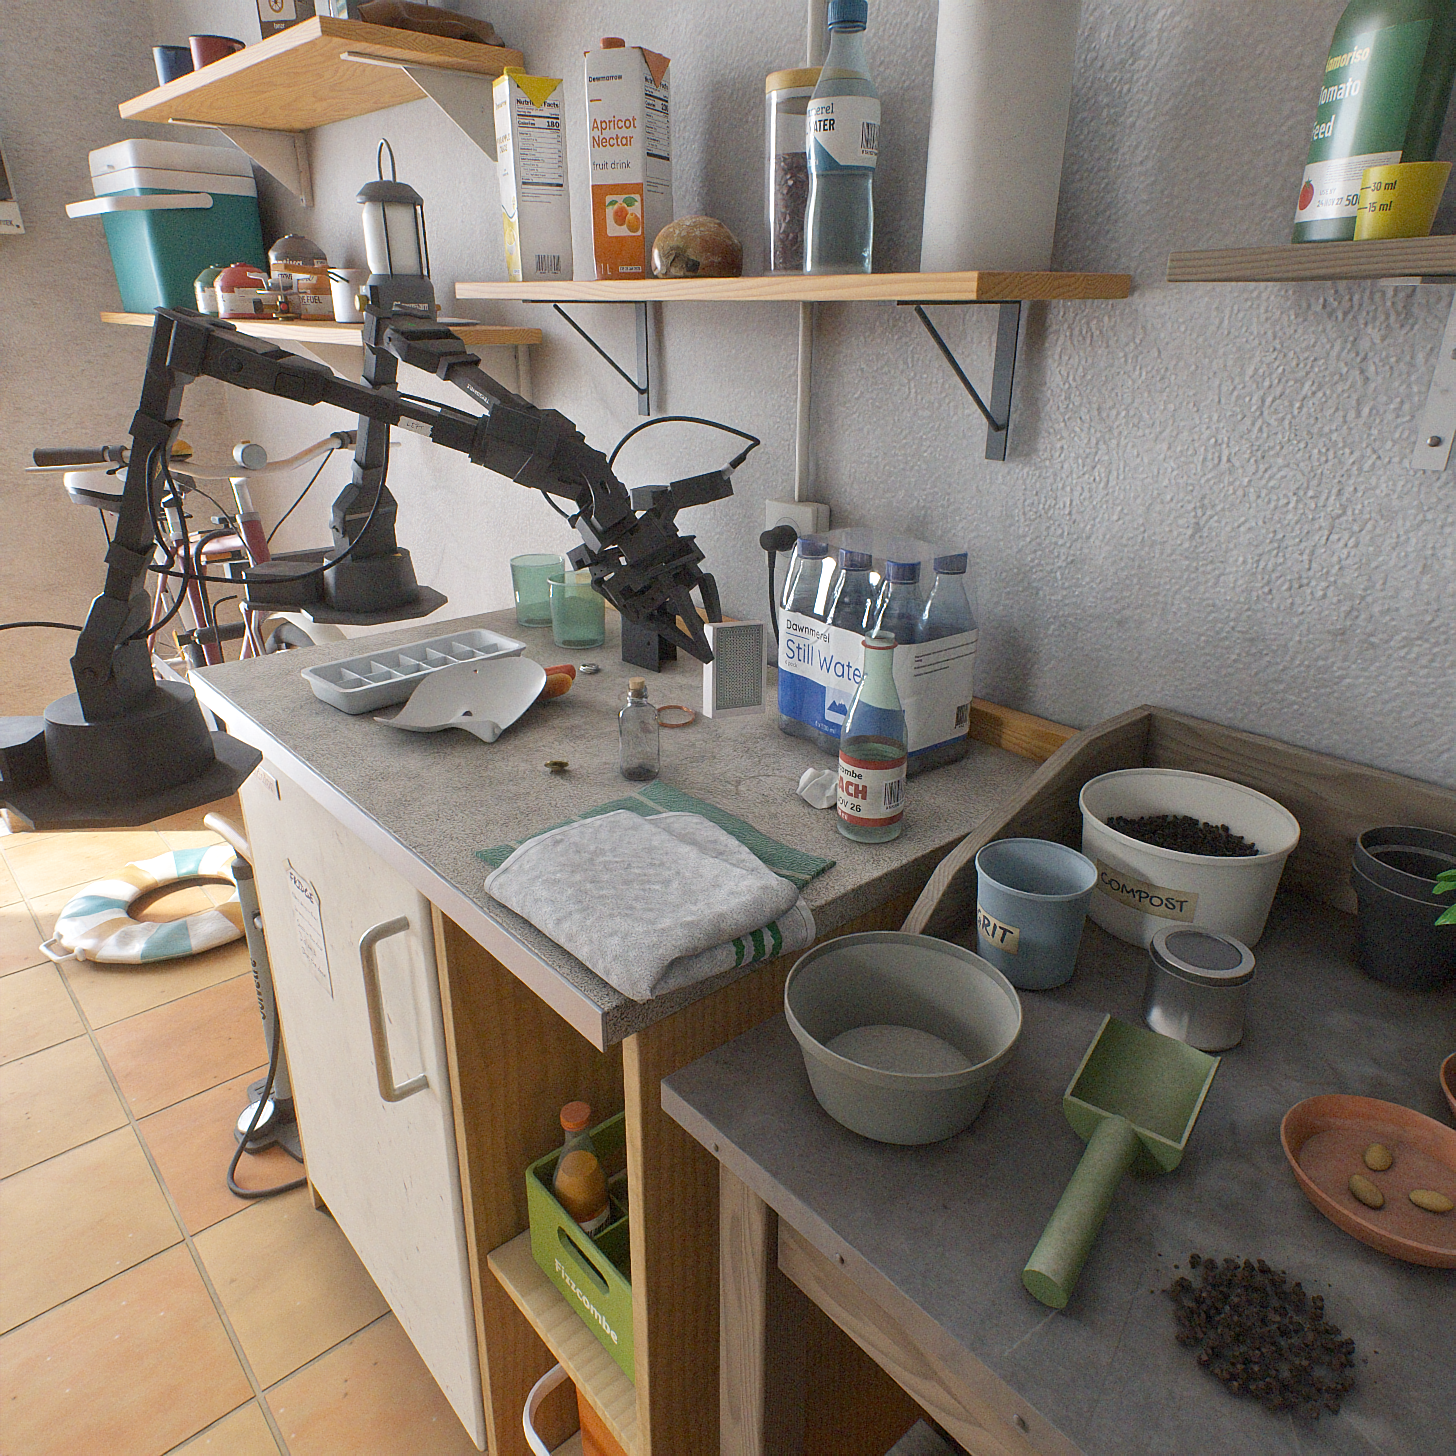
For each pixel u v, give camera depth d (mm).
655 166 1171
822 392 1246
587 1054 1140
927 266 914
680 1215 821
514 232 1320
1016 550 1097
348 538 1545
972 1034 710
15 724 1029
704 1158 821
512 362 1707
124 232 2278
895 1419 1179
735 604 1461
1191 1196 612
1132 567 1004
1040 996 783
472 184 1711
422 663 1295
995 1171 627
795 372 1272
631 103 1133
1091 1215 563
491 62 1484
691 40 1274
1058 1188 616
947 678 1028
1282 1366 518
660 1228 809
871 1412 1135
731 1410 799
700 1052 782
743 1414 786
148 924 2354
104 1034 2082
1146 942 836
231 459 2945
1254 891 806
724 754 1100
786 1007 662
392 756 1094
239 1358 1456
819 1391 1047
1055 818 916
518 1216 1140
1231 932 818
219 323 927
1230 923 814
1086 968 816
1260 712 946
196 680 1329
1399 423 815
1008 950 782
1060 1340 528
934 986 732
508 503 1878
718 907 741
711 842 863
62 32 2479
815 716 1097
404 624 2356
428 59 1462
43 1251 1619
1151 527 980
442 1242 1179
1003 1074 704
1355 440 840
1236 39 837
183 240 2205
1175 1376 512
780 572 1376
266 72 1570
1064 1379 510
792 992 690
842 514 1268
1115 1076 672
